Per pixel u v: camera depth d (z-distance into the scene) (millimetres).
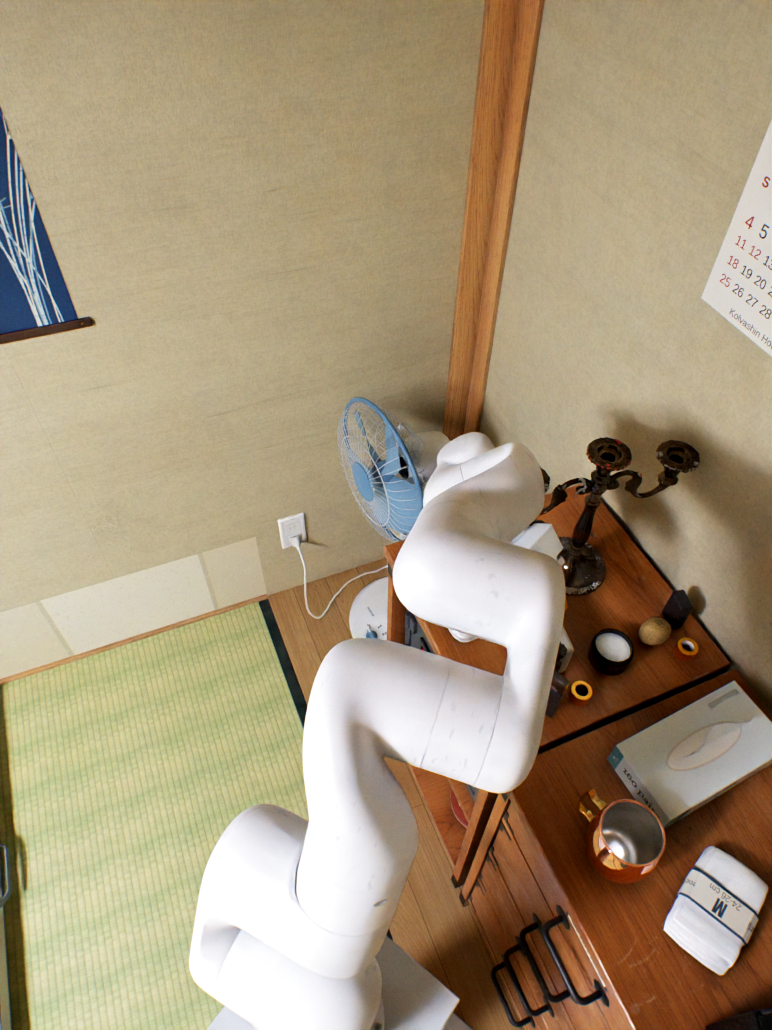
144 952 1514
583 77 1108
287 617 2061
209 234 1264
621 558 1286
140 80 1058
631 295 1148
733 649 1163
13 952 1506
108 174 1130
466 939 1550
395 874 520
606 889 931
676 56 933
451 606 574
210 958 610
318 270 1402
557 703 1042
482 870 1345
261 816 600
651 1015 844
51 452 1455
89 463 1512
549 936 972
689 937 883
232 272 1333
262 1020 602
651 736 1015
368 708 515
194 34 1044
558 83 1166
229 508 1780
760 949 893
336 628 2043
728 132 892
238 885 566
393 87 1211
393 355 1637
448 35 1186
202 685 1915
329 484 1865
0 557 1598
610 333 1226
